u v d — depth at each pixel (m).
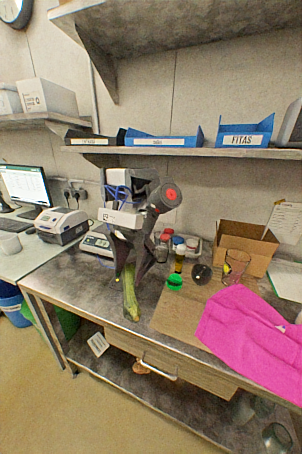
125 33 0.587
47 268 0.714
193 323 0.498
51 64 0.883
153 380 0.818
